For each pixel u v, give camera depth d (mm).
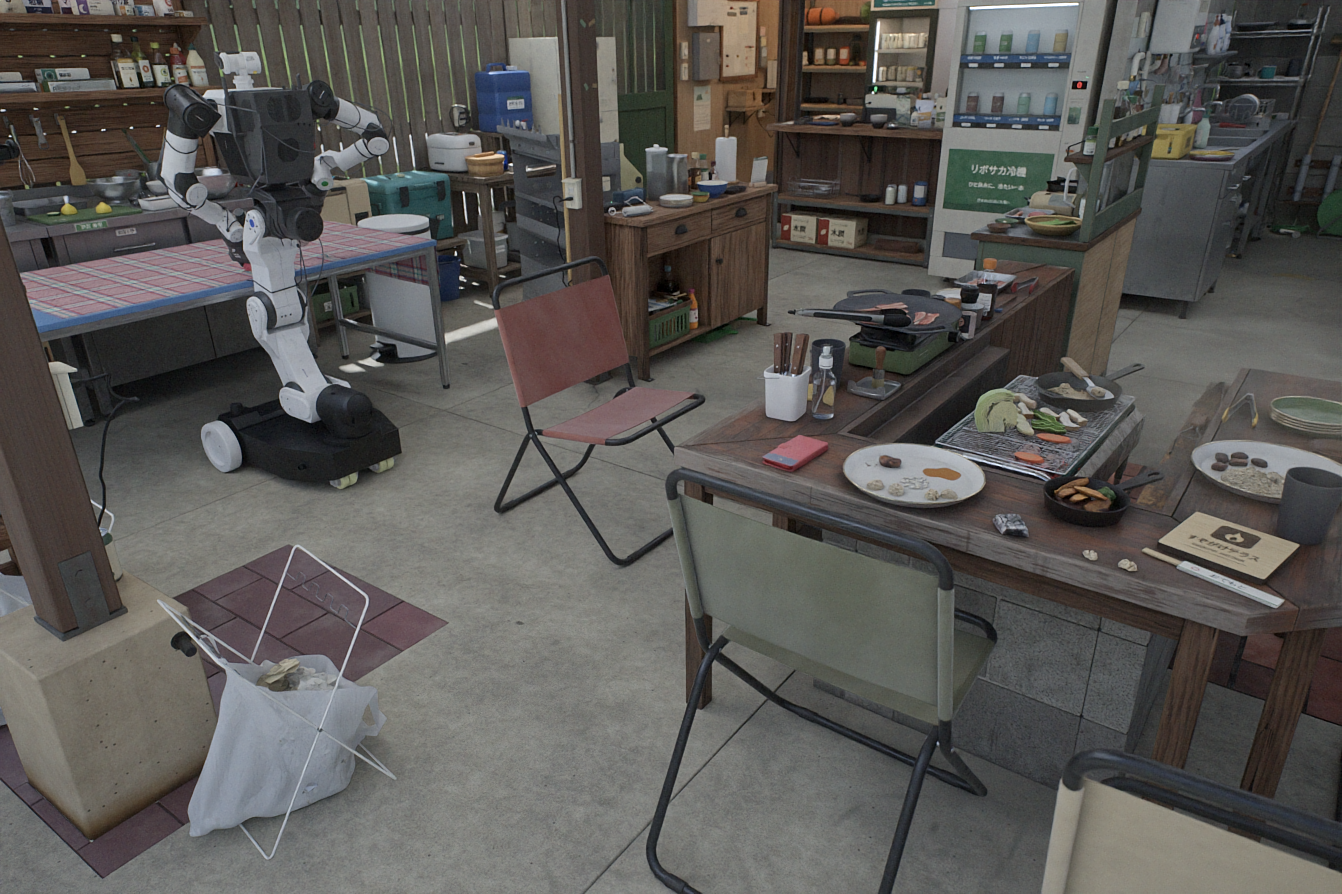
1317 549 1636
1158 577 1558
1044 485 1787
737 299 5056
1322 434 2046
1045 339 3390
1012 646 2026
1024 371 3262
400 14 5621
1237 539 1645
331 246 4086
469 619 2717
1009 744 2117
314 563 3018
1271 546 1623
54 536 1887
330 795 2086
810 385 2327
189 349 4362
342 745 1996
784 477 1918
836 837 1976
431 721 2321
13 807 2103
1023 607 1979
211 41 4794
